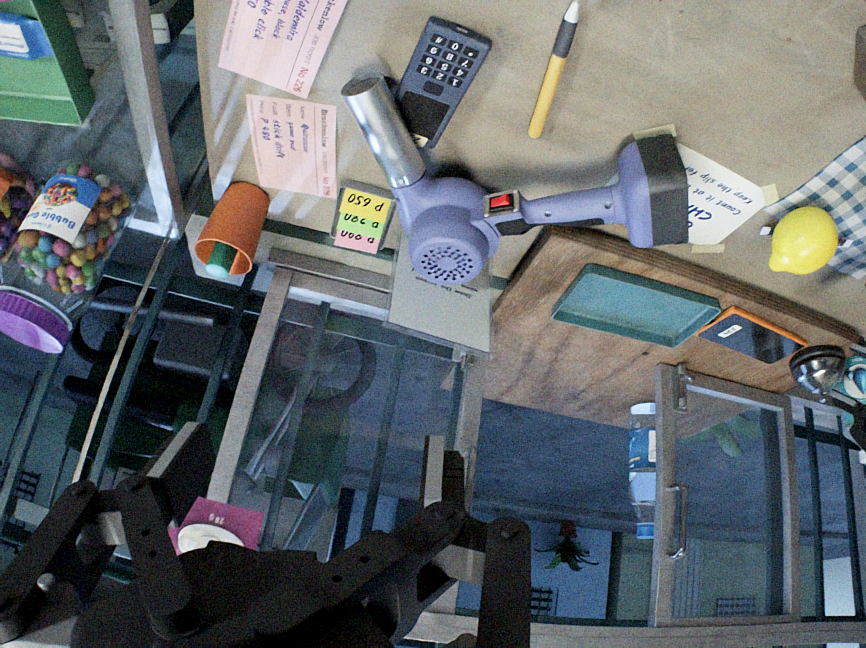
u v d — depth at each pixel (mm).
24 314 381
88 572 139
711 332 608
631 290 574
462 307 519
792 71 330
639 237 433
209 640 106
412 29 371
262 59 406
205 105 458
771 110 367
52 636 105
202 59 410
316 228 612
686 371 680
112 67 540
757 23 305
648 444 799
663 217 410
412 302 497
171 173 488
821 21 288
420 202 467
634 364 731
